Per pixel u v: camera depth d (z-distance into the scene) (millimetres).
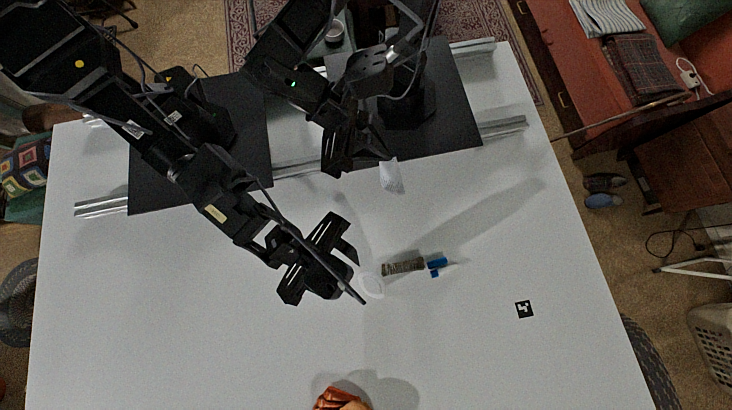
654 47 1306
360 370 593
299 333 613
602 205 1555
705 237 1552
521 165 712
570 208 682
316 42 300
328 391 558
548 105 1779
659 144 1393
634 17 1386
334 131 336
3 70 265
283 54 265
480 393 580
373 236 668
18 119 1512
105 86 286
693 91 1298
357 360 598
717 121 1147
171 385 587
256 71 256
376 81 255
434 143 679
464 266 648
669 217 1583
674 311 1451
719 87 1274
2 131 1639
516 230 669
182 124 606
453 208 684
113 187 705
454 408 573
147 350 605
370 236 668
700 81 1313
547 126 1740
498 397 577
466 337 608
